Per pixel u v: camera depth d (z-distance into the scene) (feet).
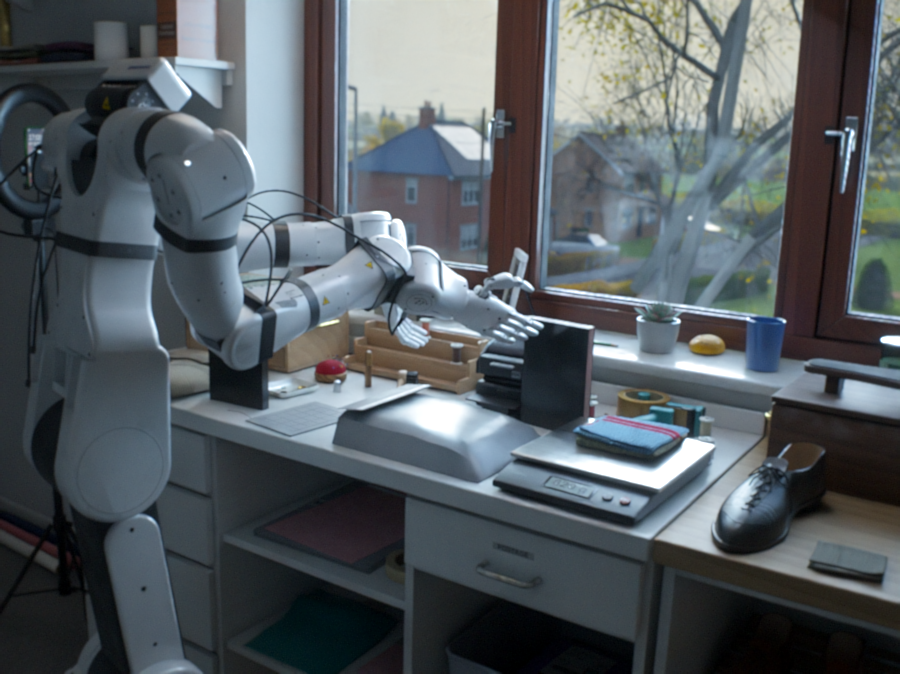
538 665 5.786
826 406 4.814
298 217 8.646
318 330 7.147
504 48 7.259
